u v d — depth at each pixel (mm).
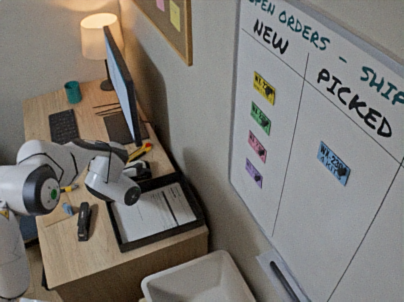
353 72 477
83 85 2032
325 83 541
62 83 2011
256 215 946
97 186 1117
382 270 530
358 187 538
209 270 1268
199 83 1086
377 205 507
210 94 1030
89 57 1791
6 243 691
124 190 1145
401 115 420
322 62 532
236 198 1083
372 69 443
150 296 1124
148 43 1507
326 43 510
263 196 872
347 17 469
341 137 544
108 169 1105
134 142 1510
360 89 475
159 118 1719
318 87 560
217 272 1297
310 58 556
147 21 1422
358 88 478
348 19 468
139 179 1494
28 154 813
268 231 904
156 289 1206
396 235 483
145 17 1433
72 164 916
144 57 1647
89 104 1896
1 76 1813
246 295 1126
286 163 725
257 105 767
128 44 1907
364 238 555
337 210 606
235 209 1119
